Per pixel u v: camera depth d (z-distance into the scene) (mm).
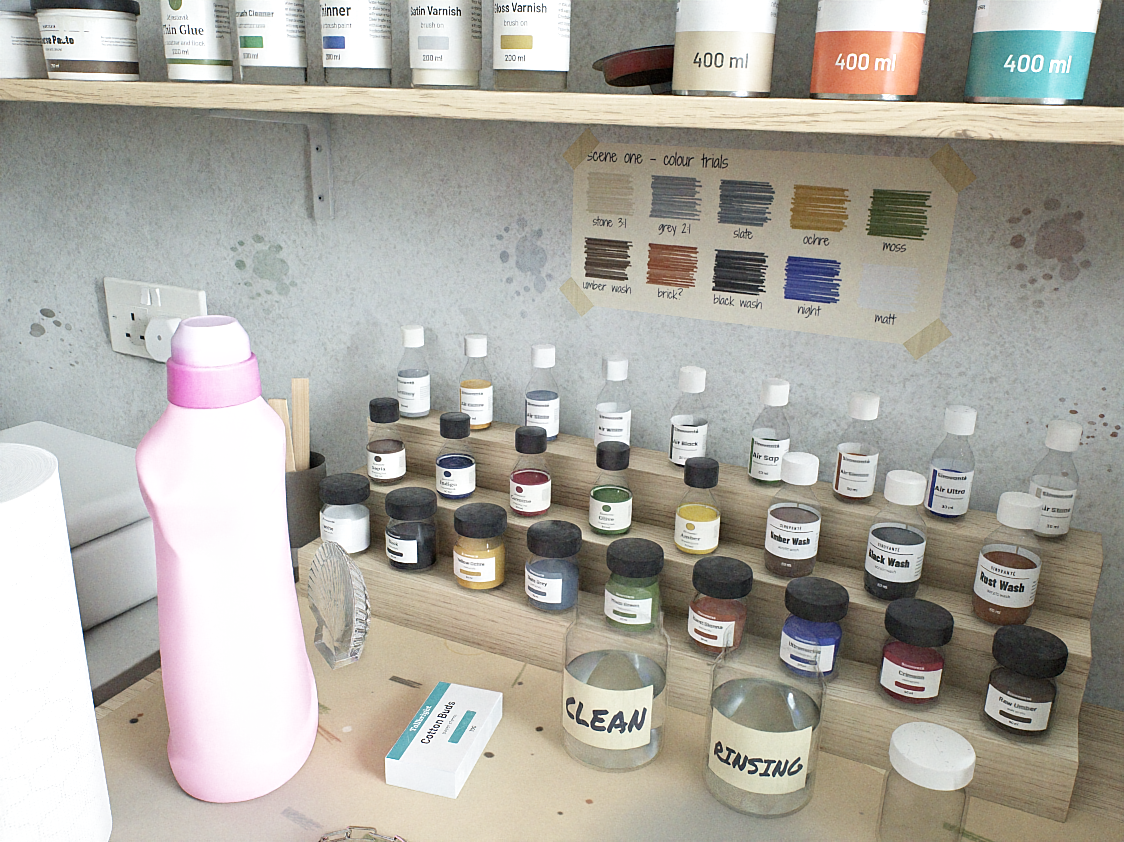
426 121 863
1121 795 632
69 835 535
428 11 713
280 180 953
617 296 828
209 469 540
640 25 756
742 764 593
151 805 602
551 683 736
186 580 553
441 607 783
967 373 722
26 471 504
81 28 854
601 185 806
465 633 780
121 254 1079
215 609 556
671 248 795
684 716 700
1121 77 629
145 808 599
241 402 566
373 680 734
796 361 776
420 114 670
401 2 841
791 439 796
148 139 1014
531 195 838
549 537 731
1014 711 602
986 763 617
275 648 587
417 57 728
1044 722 601
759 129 573
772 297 769
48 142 1080
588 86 788
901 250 717
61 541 512
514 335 885
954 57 668
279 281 989
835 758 660
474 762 642
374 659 761
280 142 940
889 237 718
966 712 638
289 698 607
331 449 1022
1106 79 633
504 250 865
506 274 871
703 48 619
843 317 749
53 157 1083
